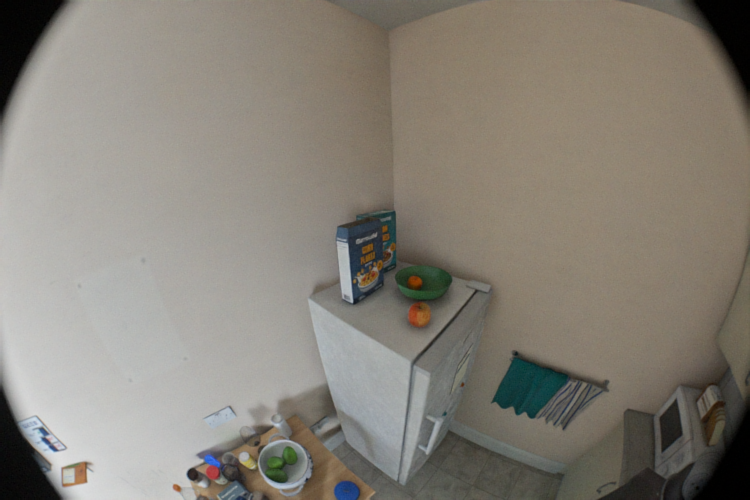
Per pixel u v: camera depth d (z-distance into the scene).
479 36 0.647
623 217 0.514
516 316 0.941
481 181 0.904
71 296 0.220
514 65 0.618
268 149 0.688
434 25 0.745
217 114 0.516
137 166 0.368
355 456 1.274
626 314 0.547
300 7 0.542
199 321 0.607
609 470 0.332
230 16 0.384
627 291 0.540
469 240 1.025
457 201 1.012
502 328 1.007
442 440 1.367
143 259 0.436
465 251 1.055
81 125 0.166
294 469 0.640
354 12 0.716
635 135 0.385
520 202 0.812
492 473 0.999
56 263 0.172
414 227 1.224
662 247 0.396
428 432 0.793
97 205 0.285
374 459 1.116
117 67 0.187
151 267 0.460
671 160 0.290
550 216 0.738
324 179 0.899
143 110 0.325
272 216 0.765
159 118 0.376
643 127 0.346
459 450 1.255
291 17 0.542
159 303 0.489
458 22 0.669
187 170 0.499
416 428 0.651
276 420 0.798
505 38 0.582
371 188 1.115
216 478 0.469
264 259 0.775
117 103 0.245
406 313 0.778
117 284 0.367
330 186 0.930
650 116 0.303
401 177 1.187
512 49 0.589
